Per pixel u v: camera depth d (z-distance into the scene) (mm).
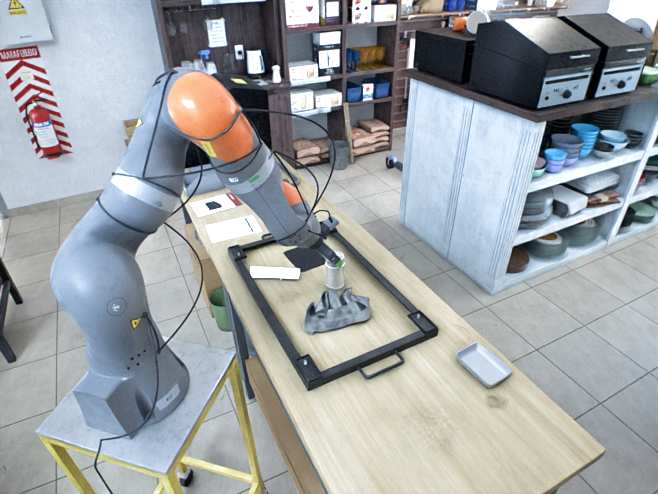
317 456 969
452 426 1024
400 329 1292
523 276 2809
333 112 4421
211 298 2482
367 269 1538
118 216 846
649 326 2487
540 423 1023
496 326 2519
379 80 4502
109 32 3344
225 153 881
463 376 1144
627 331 2459
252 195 1022
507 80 2148
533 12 5087
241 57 3867
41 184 3678
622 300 2679
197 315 2643
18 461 1872
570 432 1001
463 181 2686
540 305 2659
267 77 3862
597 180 2794
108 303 826
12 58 3144
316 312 1324
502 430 1011
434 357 1201
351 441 998
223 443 1944
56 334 2525
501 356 1198
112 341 877
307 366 1146
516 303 2679
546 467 934
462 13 4363
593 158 2607
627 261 3014
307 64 3885
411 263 3042
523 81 2066
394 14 3981
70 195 3833
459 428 1019
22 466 1853
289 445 1615
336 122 4422
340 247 1654
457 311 2631
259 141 945
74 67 3357
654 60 2670
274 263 1577
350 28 3851
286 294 1434
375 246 1656
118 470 1841
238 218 1886
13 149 3449
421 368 1170
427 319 1281
